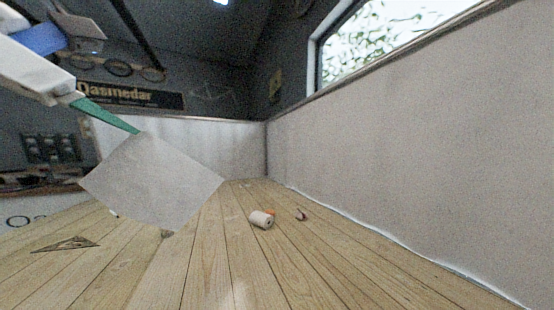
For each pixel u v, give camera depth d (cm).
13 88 20.6
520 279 26.8
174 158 34.6
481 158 29.9
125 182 30.4
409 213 41.5
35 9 168.3
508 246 27.9
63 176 228.4
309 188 85.5
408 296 28.8
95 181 30.5
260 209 71.3
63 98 21.2
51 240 48.1
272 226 55.4
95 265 37.4
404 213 42.7
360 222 56.5
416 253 40.4
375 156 49.2
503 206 28.2
